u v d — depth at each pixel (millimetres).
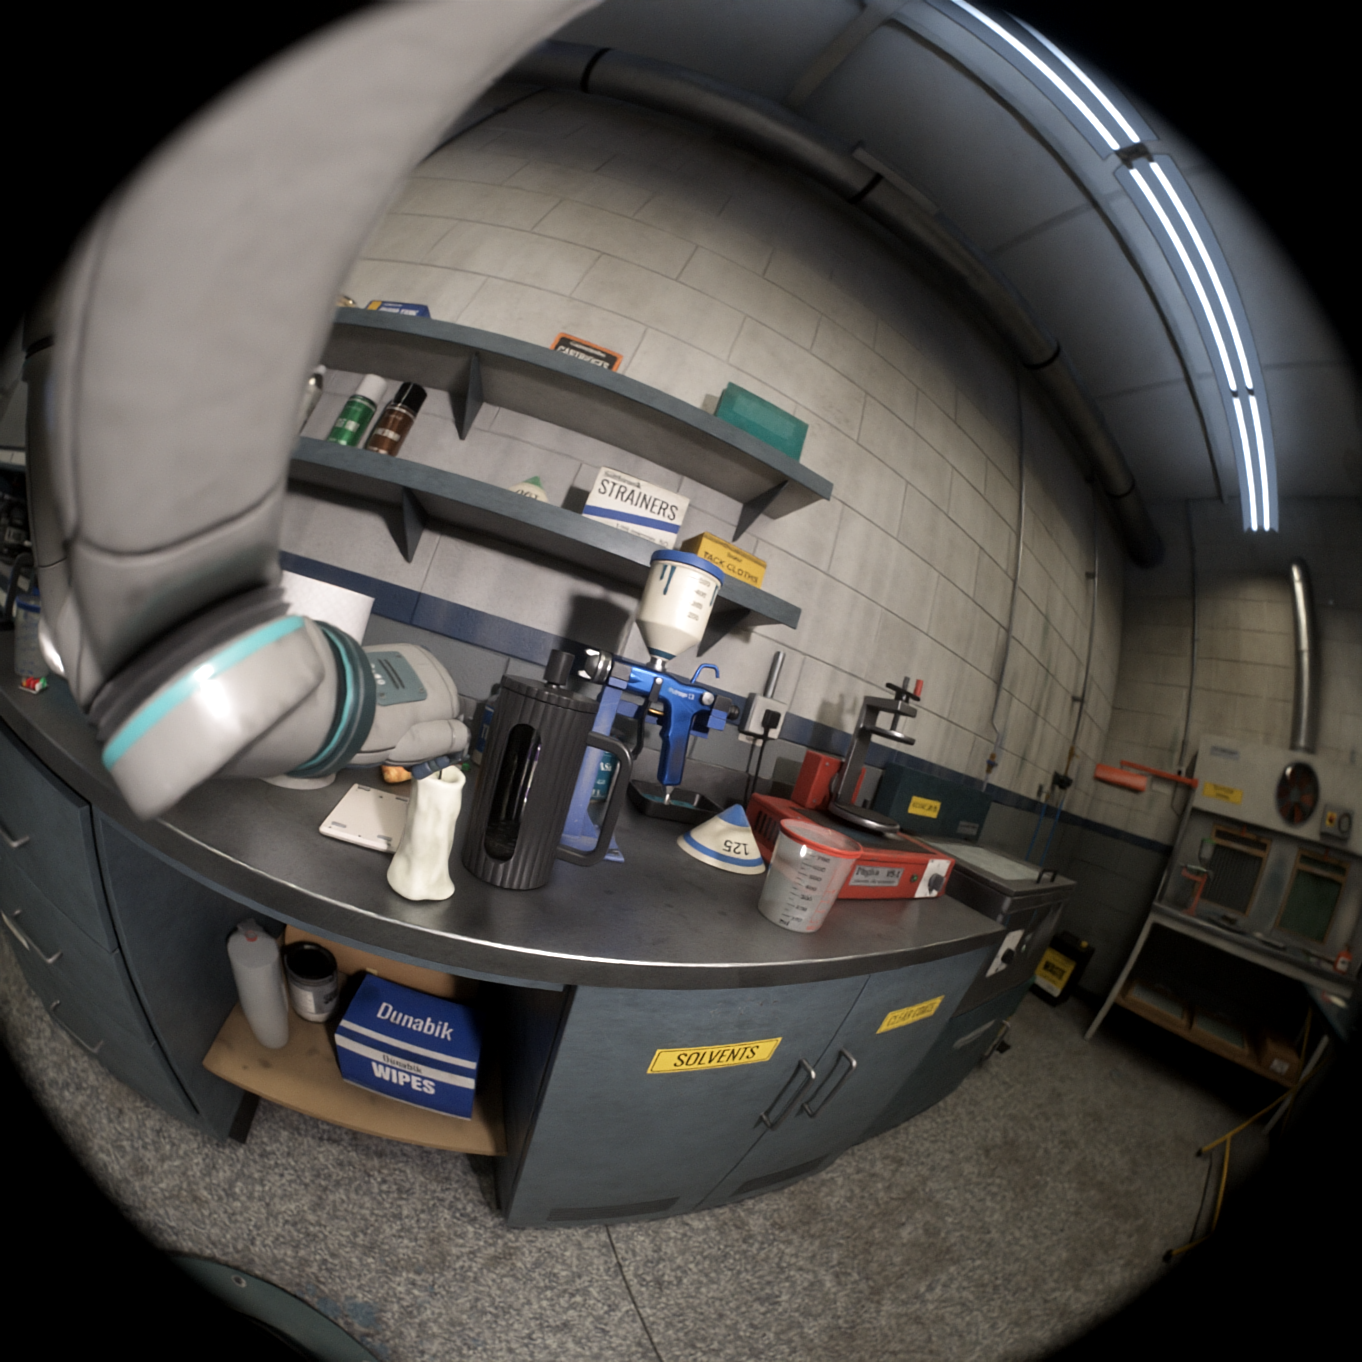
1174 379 810
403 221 526
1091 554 1729
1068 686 1668
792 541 1007
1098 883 1810
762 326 912
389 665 190
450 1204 374
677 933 398
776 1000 408
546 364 571
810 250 927
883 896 639
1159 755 1633
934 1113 864
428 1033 499
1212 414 743
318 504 643
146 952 189
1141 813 1667
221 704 60
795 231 900
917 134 492
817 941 449
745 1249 405
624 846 595
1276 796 661
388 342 513
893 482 1105
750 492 881
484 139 491
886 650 1148
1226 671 1200
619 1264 339
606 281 761
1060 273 813
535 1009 446
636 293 791
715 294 856
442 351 552
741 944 407
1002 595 1349
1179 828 1365
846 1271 305
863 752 848
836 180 735
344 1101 357
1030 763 1574
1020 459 1372
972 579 1270
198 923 326
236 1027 339
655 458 850
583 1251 356
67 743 120
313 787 378
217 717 59
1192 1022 627
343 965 616
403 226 532
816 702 1082
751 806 855
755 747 1035
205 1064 223
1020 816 1599
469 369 610
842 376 1011
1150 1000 984
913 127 462
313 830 310
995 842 1533
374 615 724
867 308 1026
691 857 632
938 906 656
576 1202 370
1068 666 1648
